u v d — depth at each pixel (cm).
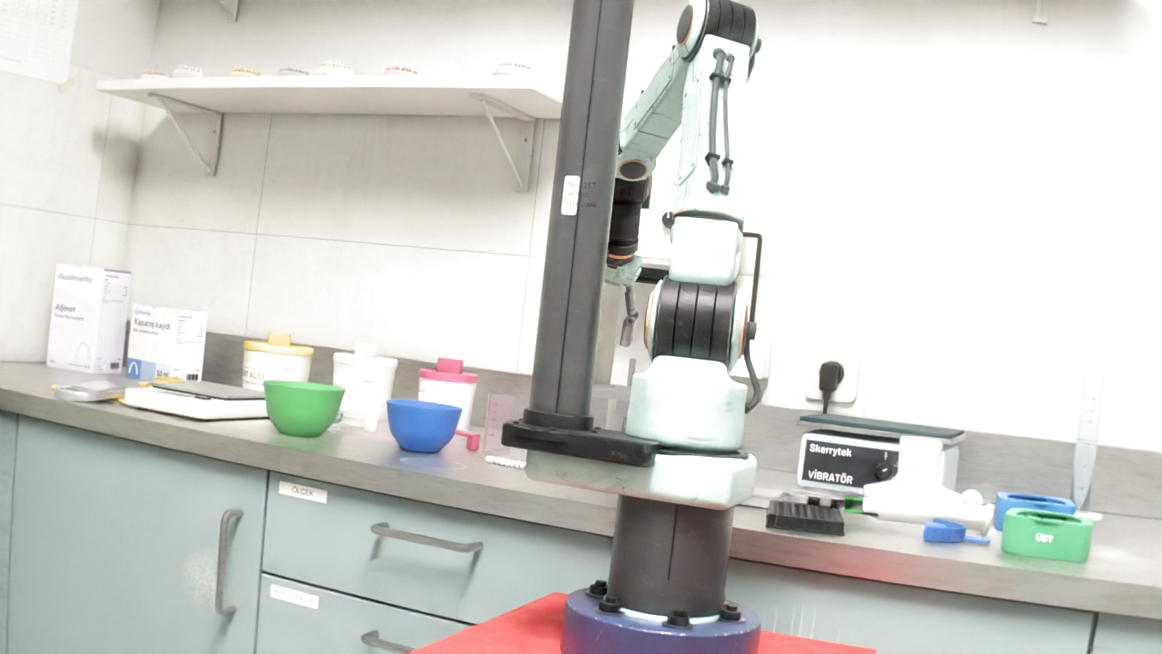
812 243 185.3
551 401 98.0
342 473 142.3
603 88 98.3
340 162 221.3
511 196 206.6
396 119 216.9
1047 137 171.4
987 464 171.0
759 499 138.4
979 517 130.2
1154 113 165.0
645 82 197.8
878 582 118.1
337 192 221.2
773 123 188.7
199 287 233.6
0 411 170.3
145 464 157.3
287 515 147.2
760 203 189.0
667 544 95.5
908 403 178.0
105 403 167.6
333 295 220.3
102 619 159.7
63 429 164.3
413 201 214.4
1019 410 171.2
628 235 134.8
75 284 214.6
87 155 229.4
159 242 238.7
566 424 97.6
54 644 163.7
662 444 96.1
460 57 212.2
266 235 227.4
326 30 224.6
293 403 155.8
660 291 99.3
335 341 219.6
